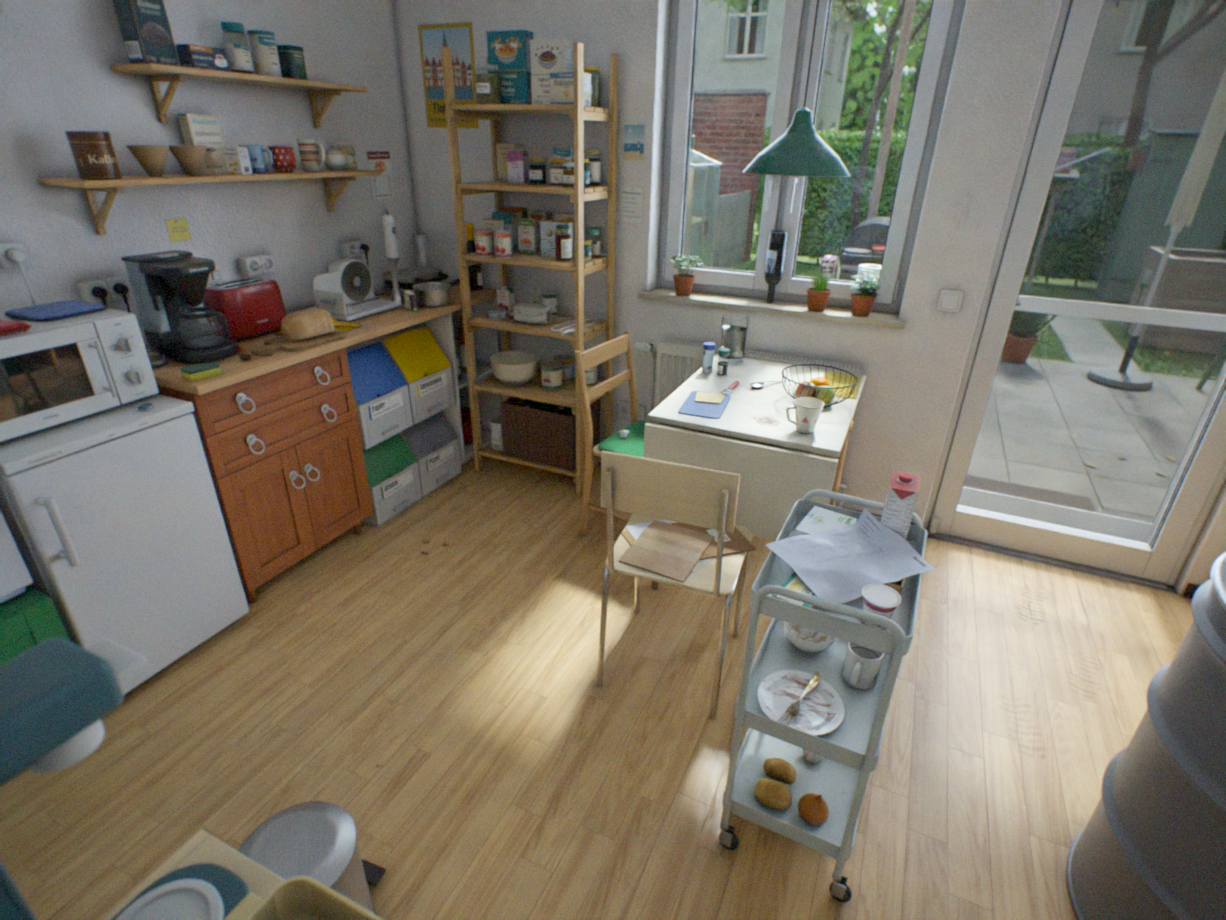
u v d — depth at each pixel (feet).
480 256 9.578
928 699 6.813
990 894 5.040
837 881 4.884
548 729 6.357
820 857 5.276
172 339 7.230
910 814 5.631
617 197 9.586
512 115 9.763
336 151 8.857
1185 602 8.388
